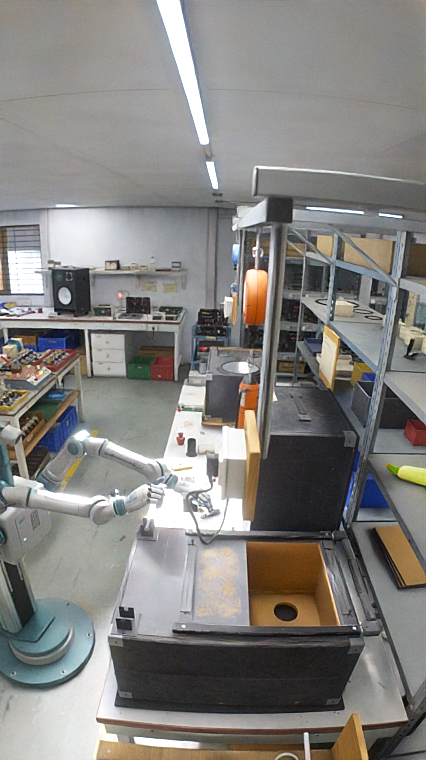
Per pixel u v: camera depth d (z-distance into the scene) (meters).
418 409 1.125
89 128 1.183
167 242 5.587
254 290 0.754
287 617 1.227
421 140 1.091
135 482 3.279
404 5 0.407
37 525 1.547
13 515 1.402
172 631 0.857
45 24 0.497
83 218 5.493
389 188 0.460
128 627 0.855
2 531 1.367
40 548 2.499
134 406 4.679
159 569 1.050
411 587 1.304
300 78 0.732
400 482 1.359
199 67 0.704
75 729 1.439
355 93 0.782
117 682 0.919
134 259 5.688
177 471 2.054
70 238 5.600
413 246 1.372
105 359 5.437
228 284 5.772
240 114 1.029
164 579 1.017
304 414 1.316
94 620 2.017
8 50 0.572
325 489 1.271
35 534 1.540
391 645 1.114
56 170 2.040
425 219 4.405
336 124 1.051
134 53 0.634
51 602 2.050
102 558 2.465
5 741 1.333
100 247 5.638
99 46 0.596
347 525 1.679
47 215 5.485
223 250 5.601
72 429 4.053
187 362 6.221
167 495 1.861
